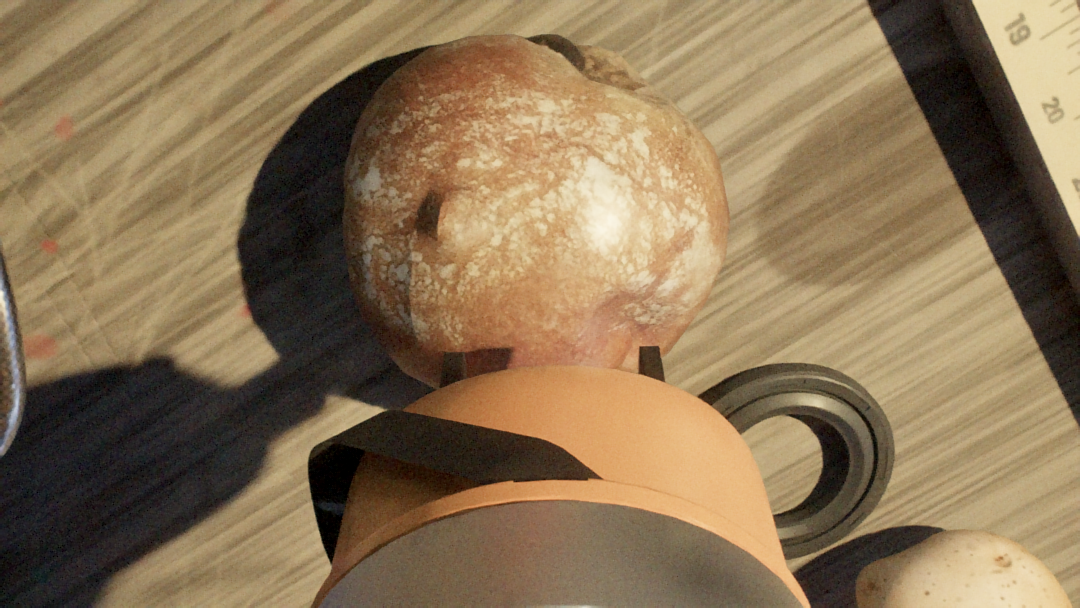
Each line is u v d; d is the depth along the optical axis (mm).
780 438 355
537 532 139
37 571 346
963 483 370
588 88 263
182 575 354
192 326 318
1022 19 282
